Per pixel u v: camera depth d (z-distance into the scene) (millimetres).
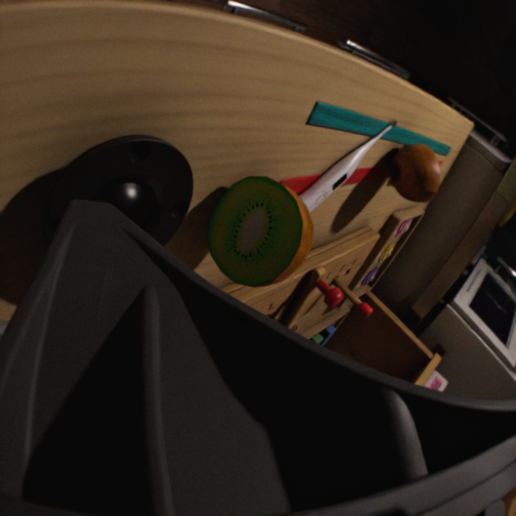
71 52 84
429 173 280
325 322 579
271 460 52
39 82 84
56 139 104
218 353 64
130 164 115
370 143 257
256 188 182
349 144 246
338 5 1059
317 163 236
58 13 70
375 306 643
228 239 189
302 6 980
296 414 60
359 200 333
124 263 72
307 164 229
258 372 64
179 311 68
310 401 63
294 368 63
